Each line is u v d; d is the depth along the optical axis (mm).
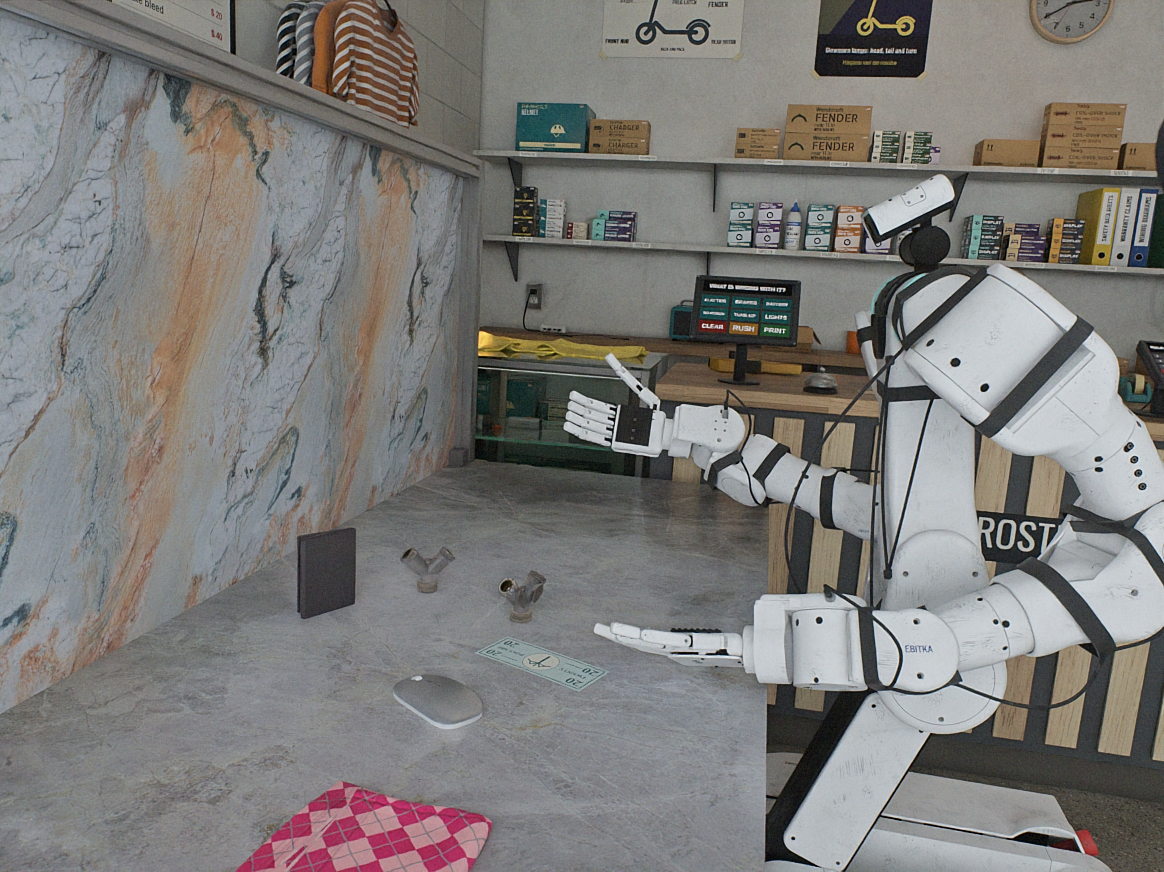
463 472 2036
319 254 1420
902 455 1119
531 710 953
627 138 3720
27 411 883
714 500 1911
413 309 1814
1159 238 3471
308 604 1159
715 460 1434
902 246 1156
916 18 3666
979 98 3670
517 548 1504
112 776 791
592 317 4138
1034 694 2125
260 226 1251
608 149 3742
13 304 855
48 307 897
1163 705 2059
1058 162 3415
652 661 1092
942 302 954
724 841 749
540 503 1803
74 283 927
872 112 3759
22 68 841
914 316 980
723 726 942
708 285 2291
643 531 1647
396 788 797
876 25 3700
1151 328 3680
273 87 1197
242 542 1280
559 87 3999
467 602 1249
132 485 1042
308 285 1395
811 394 2121
